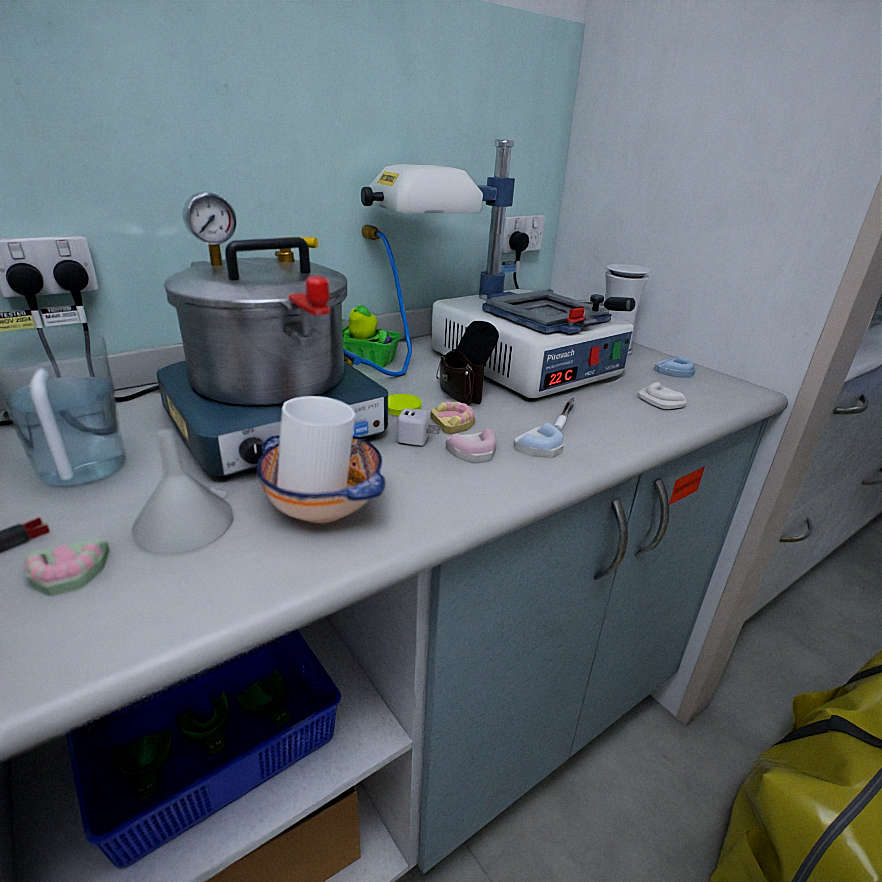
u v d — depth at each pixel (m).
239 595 0.513
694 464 0.929
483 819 1.025
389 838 1.002
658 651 1.217
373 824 1.021
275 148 0.901
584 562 0.842
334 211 1.000
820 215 0.896
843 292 0.893
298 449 0.566
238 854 0.669
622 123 1.134
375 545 0.585
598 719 1.170
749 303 1.018
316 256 1.015
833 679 1.532
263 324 0.647
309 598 0.518
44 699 0.413
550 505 0.683
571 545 0.797
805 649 1.622
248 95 0.849
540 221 1.263
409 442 0.773
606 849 1.137
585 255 1.289
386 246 1.005
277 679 0.872
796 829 0.922
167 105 0.796
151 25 0.750
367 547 0.581
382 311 1.144
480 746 0.892
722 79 0.964
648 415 0.900
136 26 0.741
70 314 0.798
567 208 1.298
